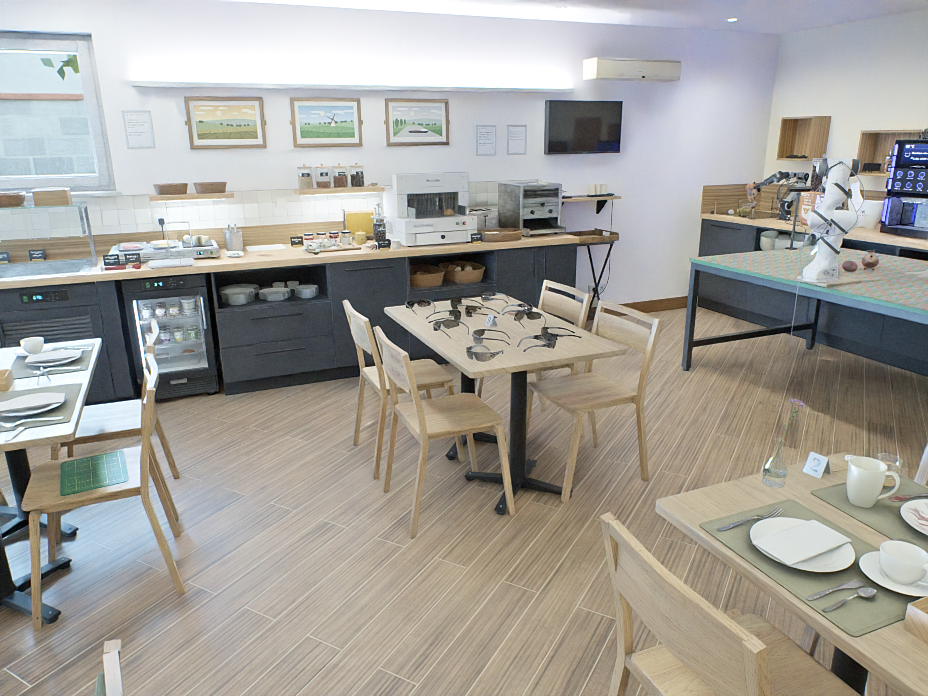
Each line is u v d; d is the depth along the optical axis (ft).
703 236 21.413
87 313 13.317
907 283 12.603
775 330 16.958
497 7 15.904
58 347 10.097
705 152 20.776
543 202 17.321
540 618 7.929
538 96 18.148
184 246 14.535
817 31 19.501
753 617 5.687
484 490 10.821
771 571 4.721
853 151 18.951
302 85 15.614
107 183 15.048
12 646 7.590
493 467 11.572
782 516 5.398
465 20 16.846
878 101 18.116
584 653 7.383
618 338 11.138
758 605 8.102
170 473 11.502
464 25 16.869
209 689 6.961
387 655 7.390
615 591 5.195
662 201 20.645
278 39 15.327
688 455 11.918
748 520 5.296
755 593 8.314
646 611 4.668
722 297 20.992
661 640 4.525
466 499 10.558
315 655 7.403
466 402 10.384
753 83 20.776
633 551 4.585
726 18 17.799
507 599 8.262
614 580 5.138
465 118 17.526
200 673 7.172
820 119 19.302
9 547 9.452
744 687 3.908
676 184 20.677
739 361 16.820
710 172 21.055
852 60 18.641
